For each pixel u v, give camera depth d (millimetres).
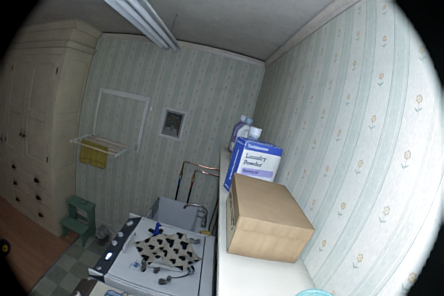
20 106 1509
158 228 1307
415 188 209
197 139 2072
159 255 1123
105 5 1035
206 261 1235
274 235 445
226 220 614
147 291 861
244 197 539
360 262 283
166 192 2213
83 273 1603
